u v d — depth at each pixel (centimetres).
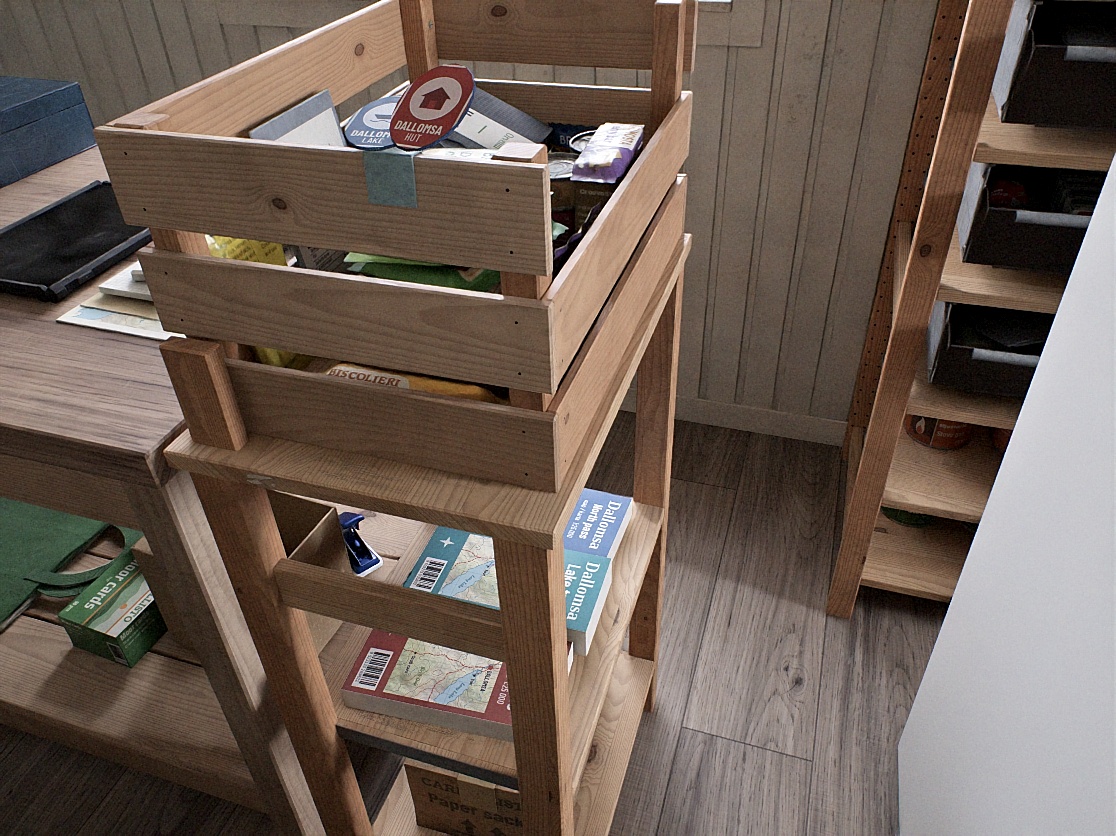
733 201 172.4
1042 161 103.3
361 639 98.8
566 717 74.6
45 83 121.4
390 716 90.4
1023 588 36.8
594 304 62.5
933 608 158.6
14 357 78.8
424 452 62.9
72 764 139.1
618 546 109.1
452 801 107.7
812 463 192.9
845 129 157.7
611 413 69.3
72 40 200.8
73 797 134.5
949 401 128.3
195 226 57.2
